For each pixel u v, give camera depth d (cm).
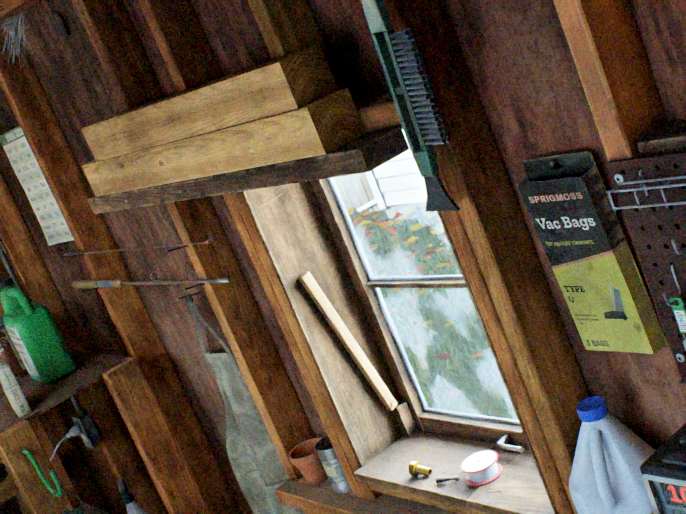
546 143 148.5
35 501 254.3
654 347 146.9
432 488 195.0
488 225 154.3
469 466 190.9
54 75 263.9
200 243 223.0
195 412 294.3
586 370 163.6
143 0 196.8
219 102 175.4
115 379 267.3
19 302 285.7
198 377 281.4
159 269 268.9
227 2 192.2
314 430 243.7
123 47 220.4
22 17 262.7
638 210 129.5
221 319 233.4
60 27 244.8
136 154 207.1
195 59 201.1
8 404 276.4
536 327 159.2
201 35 202.0
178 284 264.2
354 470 217.8
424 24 148.5
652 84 129.7
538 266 160.0
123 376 268.6
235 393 259.3
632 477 150.2
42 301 332.4
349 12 167.8
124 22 220.7
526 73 145.4
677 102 129.1
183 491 277.2
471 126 153.0
